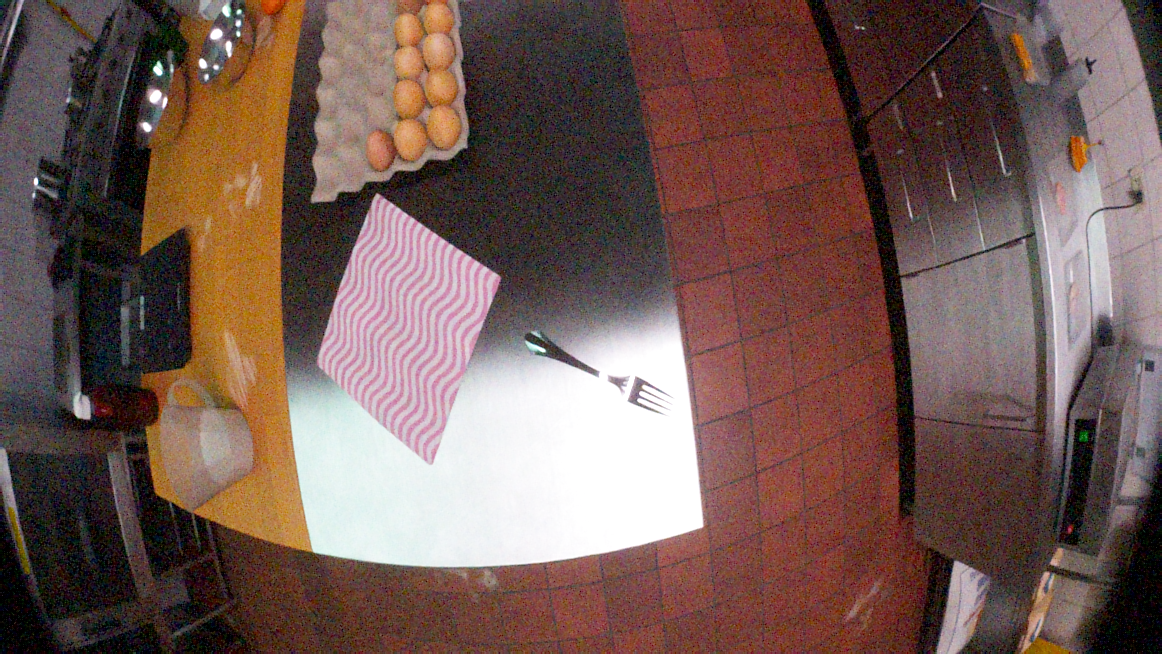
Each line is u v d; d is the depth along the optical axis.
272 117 0.528
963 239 0.763
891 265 1.255
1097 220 0.348
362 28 0.531
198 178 0.524
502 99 0.504
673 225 1.328
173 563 1.045
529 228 0.473
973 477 0.650
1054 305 0.384
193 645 0.719
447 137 0.455
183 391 0.453
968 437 0.704
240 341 0.465
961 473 0.712
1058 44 0.441
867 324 1.225
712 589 1.099
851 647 0.968
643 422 0.429
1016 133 0.494
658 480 0.416
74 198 0.564
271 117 0.529
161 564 0.700
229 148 0.527
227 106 0.545
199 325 0.473
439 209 0.483
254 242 0.491
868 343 1.212
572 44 0.514
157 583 0.837
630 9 1.483
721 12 1.469
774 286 1.274
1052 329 0.385
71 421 0.452
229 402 0.448
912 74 0.899
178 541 0.855
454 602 1.128
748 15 1.463
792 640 1.019
